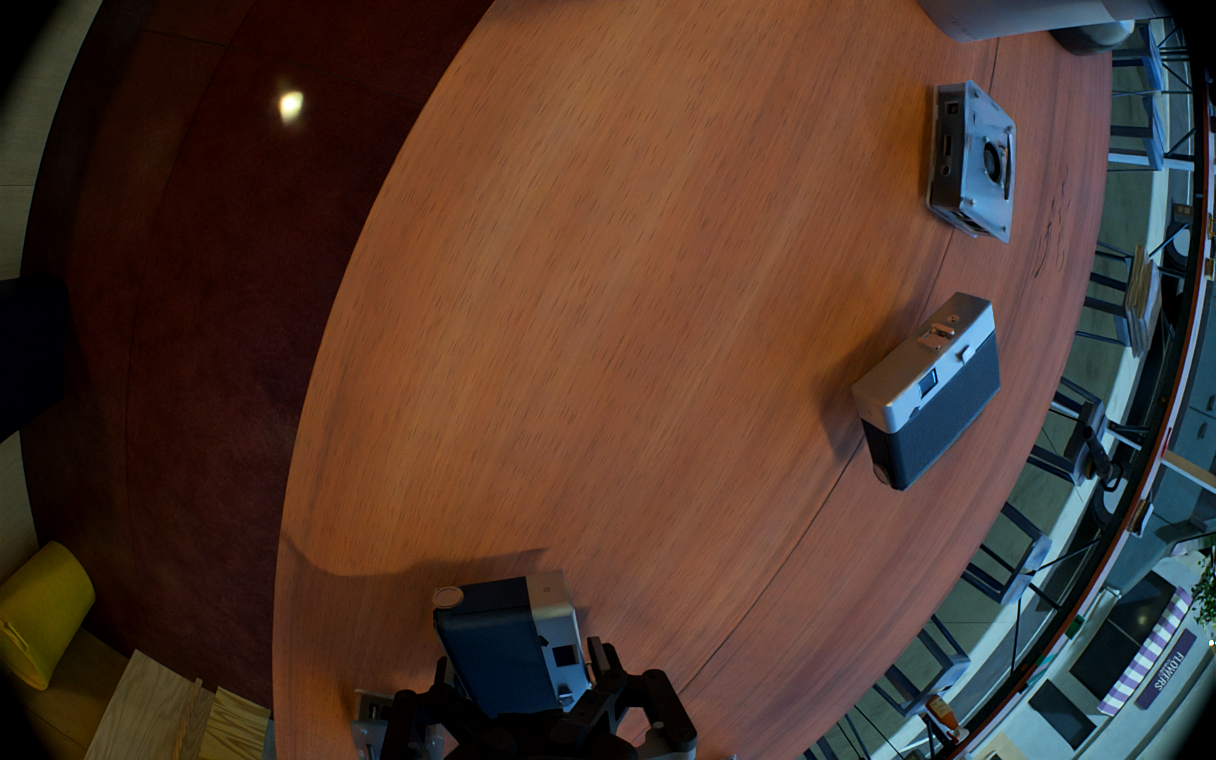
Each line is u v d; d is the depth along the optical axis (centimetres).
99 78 60.0
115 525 107.9
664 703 18.9
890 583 36.3
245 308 106.6
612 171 20.6
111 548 109.2
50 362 76.5
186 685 132.7
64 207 70.1
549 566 26.4
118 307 90.6
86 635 108.9
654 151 20.7
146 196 84.1
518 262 21.0
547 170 20.0
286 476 124.2
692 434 25.8
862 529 32.2
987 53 22.3
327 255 109.5
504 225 20.3
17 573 66.4
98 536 105.8
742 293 23.9
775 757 44.8
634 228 21.7
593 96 19.2
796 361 26.0
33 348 65.6
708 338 24.3
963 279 27.6
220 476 117.8
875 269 25.4
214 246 98.0
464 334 21.4
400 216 19.1
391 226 19.1
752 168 22.0
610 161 20.4
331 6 84.3
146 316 95.6
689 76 19.8
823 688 40.2
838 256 24.6
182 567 121.6
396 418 21.8
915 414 22.6
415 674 27.2
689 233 22.3
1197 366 207.1
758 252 23.4
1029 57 23.2
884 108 22.3
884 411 22.2
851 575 33.9
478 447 23.2
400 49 95.7
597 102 19.4
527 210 20.4
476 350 21.8
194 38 71.5
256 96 87.6
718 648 32.6
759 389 25.9
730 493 27.7
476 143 18.8
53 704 63.1
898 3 19.9
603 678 21.3
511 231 20.5
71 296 81.0
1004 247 28.1
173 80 74.3
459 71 17.5
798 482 28.8
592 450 24.7
